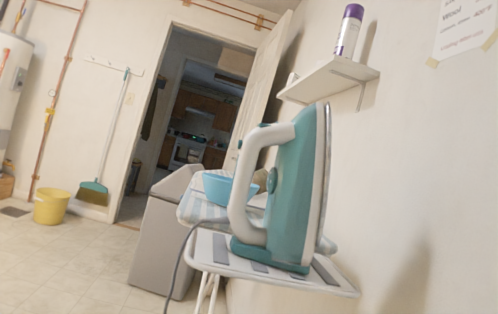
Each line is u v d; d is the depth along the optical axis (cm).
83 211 248.6
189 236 43.3
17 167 238.3
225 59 408.5
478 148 40.8
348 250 68.1
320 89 104.8
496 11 42.3
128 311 142.0
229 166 229.9
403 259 49.8
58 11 237.8
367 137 74.7
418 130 55.8
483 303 32.9
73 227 220.9
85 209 249.3
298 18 224.9
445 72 52.0
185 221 53.0
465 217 39.9
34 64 236.8
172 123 746.9
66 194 229.5
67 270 159.9
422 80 58.4
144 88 252.4
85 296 142.2
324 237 63.6
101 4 243.8
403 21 71.4
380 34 82.4
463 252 38.4
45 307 122.9
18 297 122.0
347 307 61.3
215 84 693.0
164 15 253.3
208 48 403.9
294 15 248.7
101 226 241.6
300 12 223.7
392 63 71.9
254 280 37.8
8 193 231.2
